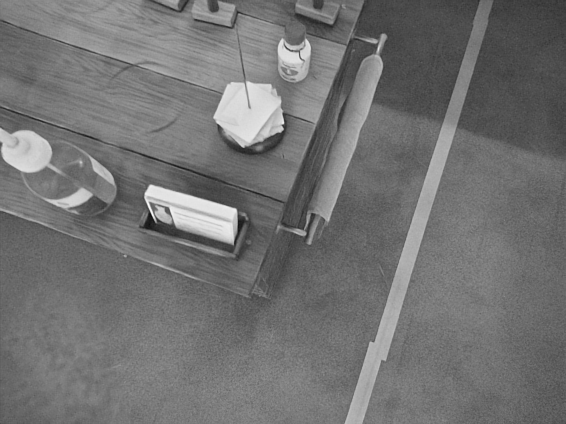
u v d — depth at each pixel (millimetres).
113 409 1183
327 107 709
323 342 1237
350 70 1482
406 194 1362
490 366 1225
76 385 1199
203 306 1261
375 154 1399
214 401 1192
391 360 1226
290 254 1305
